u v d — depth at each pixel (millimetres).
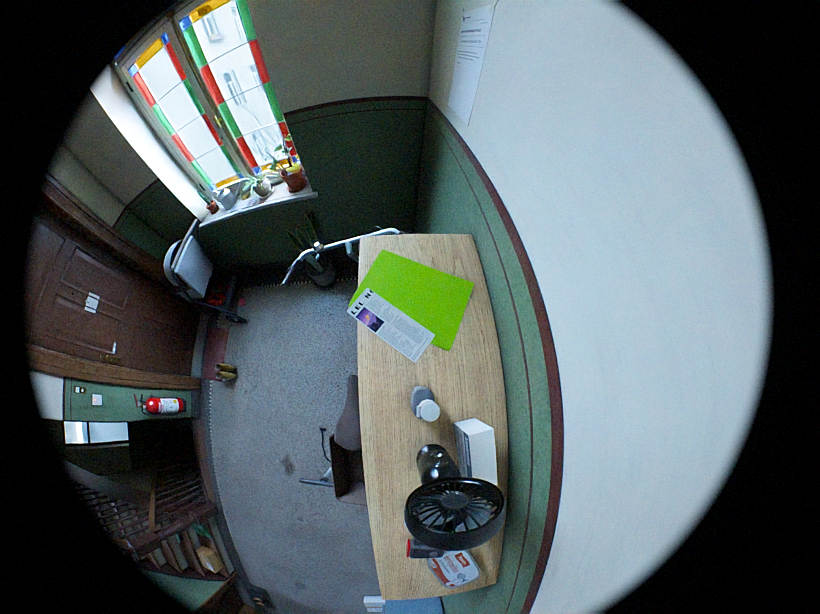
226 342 1577
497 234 320
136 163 357
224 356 1522
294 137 704
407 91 559
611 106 53
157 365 986
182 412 997
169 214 834
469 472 203
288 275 733
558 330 190
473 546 70
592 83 54
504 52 125
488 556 160
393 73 475
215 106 469
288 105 537
